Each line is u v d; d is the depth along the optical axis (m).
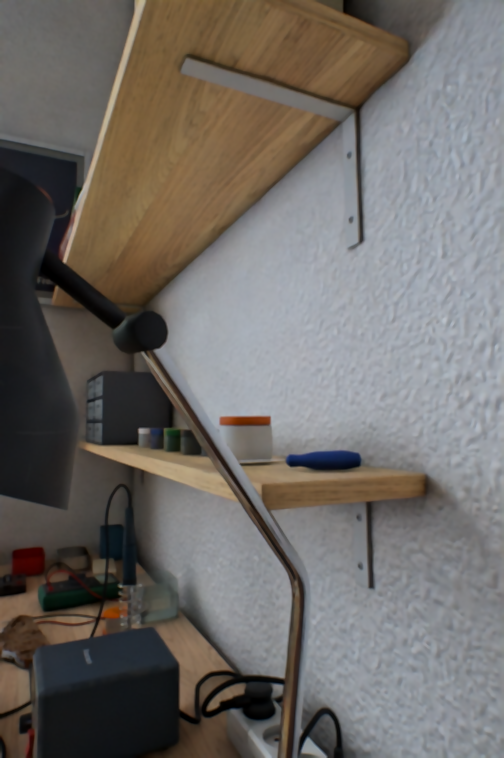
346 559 0.531
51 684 0.519
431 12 0.442
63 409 0.194
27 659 0.748
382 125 0.498
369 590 0.496
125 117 0.547
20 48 1.466
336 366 0.558
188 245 0.941
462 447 0.398
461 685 0.392
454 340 0.408
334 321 0.564
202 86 0.498
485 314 0.382
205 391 0.943
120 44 1.598
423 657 0.429
